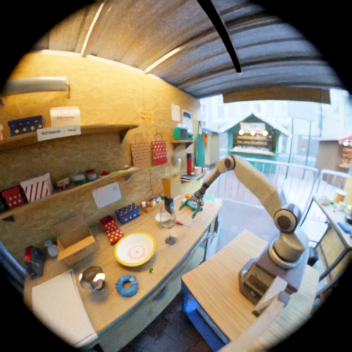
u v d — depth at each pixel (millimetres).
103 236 599
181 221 745
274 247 259
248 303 244
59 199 491
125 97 702
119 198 835
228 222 1849
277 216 249
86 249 442
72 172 541
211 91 1354
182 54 625
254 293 247
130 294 291
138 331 409
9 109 178
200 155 1723
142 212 869
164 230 669
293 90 717
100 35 312
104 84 554
